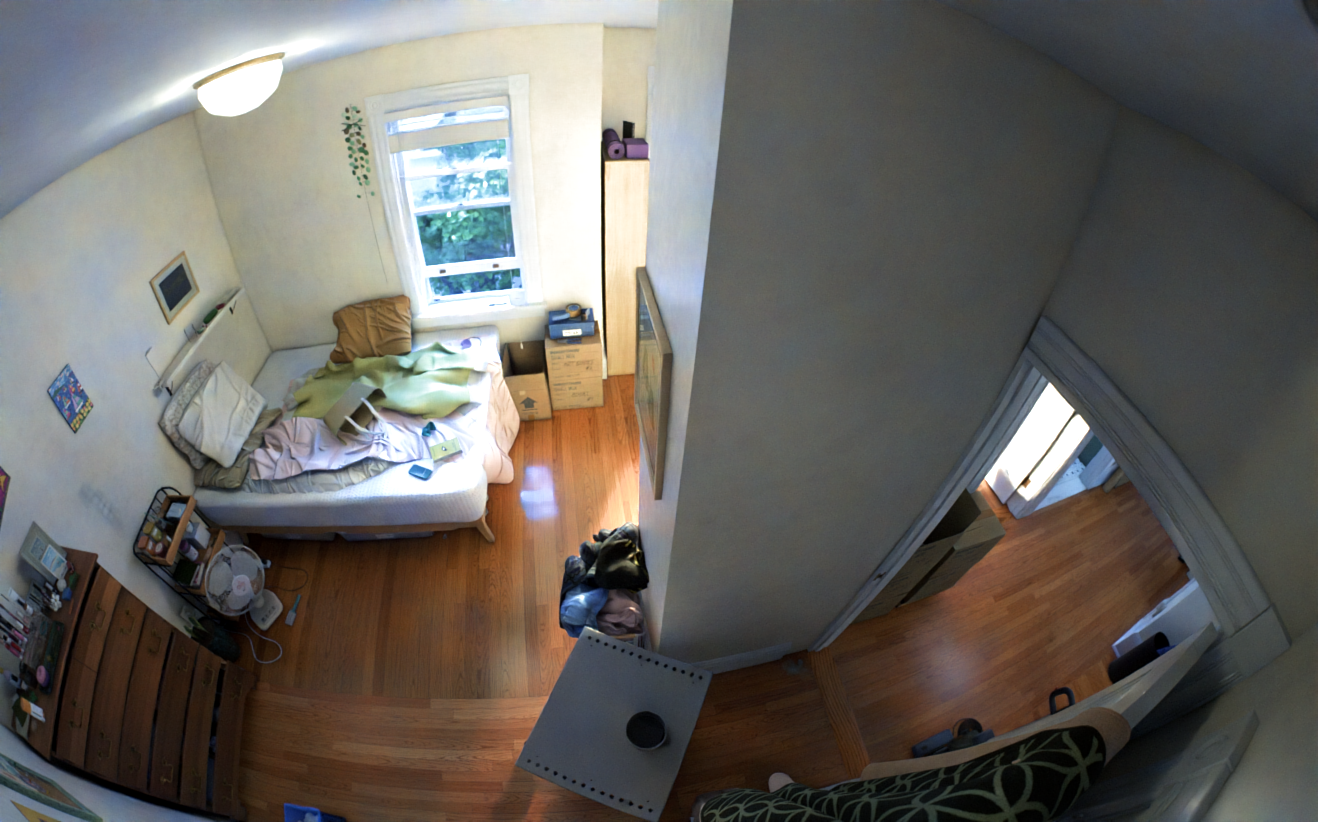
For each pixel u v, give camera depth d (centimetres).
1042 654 216.8
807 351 83.8
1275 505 31.4
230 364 247.1
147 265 154.1
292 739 155.7
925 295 80.0
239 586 178.8
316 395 259.7
